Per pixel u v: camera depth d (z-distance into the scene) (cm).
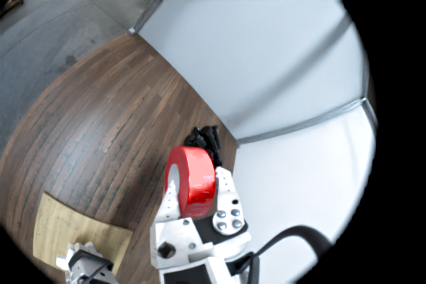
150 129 28.7
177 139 32.9
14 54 38.6
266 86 31.3
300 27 14.2
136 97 28.5
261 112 38.8
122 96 26.3
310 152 24.8
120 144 23.3
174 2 23.7
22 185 7.8
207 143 35.0
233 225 5.5
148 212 22.1
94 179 18.1
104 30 117.4
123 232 16.5
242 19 21.3
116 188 20.1
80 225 12.2
